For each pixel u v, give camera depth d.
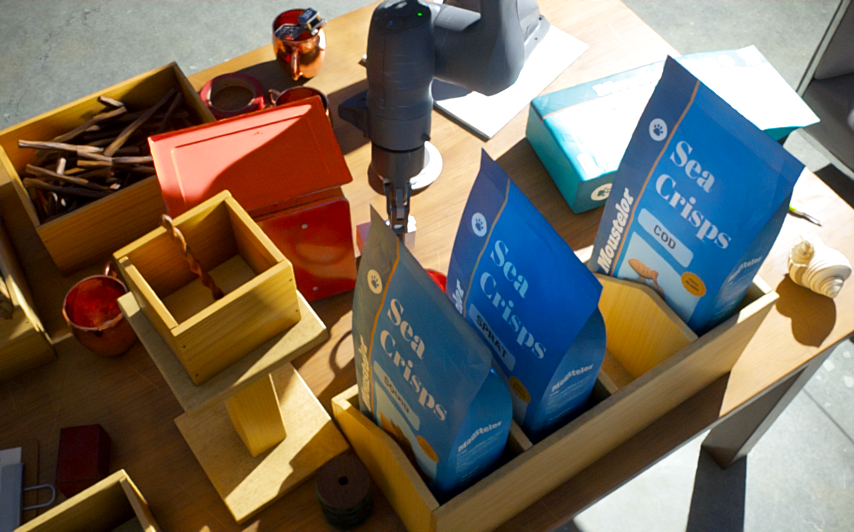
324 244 1.192
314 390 1.214
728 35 2.668
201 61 2.576
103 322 1.265
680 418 1.198
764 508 1.860
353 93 1.527
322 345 1.253
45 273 1.313
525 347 0.904
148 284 0.879
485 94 1.151
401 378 0.884
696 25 2.691
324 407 1.200
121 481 1.015
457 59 1.130
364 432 1.043
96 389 1.210
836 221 1.387
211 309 0.796
